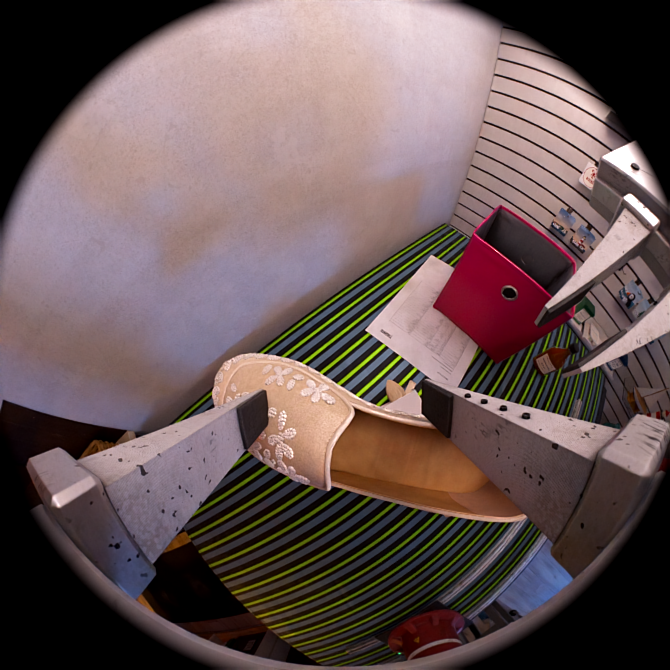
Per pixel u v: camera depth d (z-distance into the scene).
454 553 0.268
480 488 0.103
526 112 0.255
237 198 0.287
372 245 0.671
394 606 0.209
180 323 0.381
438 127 0.380
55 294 0.124
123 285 0.230
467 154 0.555
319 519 0.348
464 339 0.517
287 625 0.180
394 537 0.314
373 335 0.543
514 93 0.226
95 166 0.085
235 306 0.472
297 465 0.083
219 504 0.360
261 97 0.164
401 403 0.379
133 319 0.282
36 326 0.104
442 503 0.087
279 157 0.272
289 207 0.372
